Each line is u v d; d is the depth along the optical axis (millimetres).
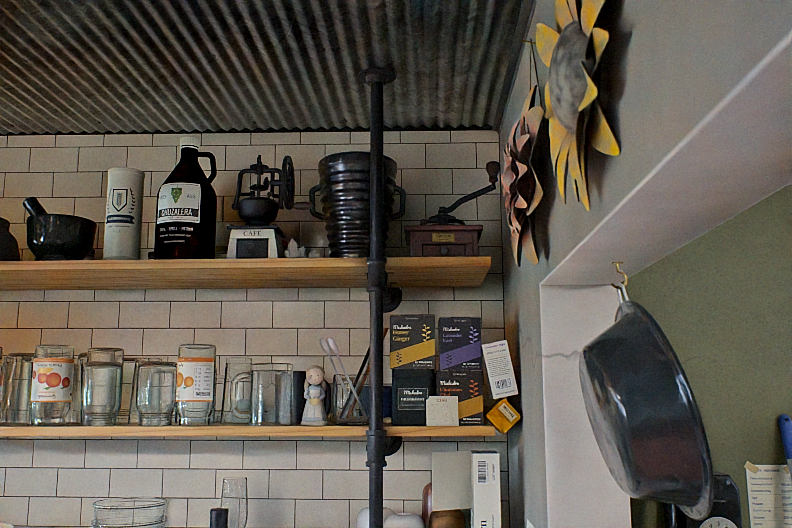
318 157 1860
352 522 1707
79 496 1742
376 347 1438
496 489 1422
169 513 1727
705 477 861
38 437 1769
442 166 1843
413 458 1725
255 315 1798
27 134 1903
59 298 1825
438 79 1587
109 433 1466
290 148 1867
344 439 1739
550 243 1110
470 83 1603
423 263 1498
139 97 1679
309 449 1739
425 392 1470
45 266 1529
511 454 1651
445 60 1483
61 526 1733
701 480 872
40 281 1685
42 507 1741
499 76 1573
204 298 1810
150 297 1816
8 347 1809
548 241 1128
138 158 1879
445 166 1843
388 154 1854
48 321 1817
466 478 1510
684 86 533
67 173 1880
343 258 1507
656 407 869
